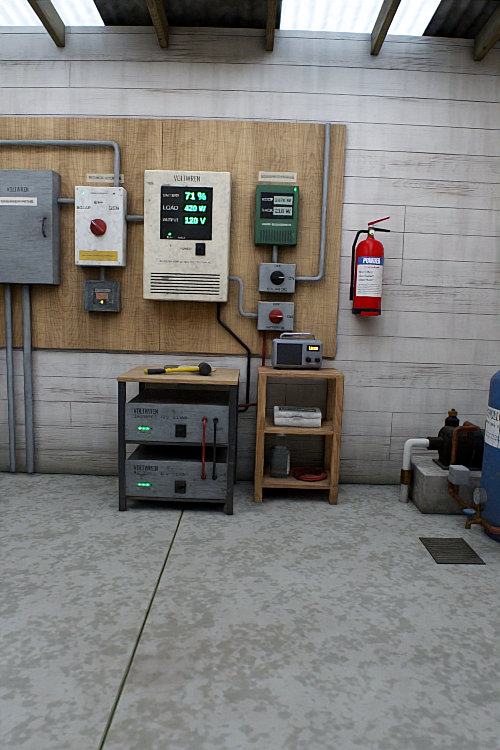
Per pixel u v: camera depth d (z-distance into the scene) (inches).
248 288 112.01
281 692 52.33
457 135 108.39
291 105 107.79
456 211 110.48
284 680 54.12
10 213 105.59
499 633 62.96
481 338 113.98
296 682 53.86
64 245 110.95
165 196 103.33
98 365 115.12
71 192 109.50
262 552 83.40
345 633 62.59
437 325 113.65
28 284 112.05
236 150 108.28
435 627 64.12
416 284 112.53
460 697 51.97
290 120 108.18
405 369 114.97
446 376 115.13
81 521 92.77
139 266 111.48
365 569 78.70
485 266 111.95
